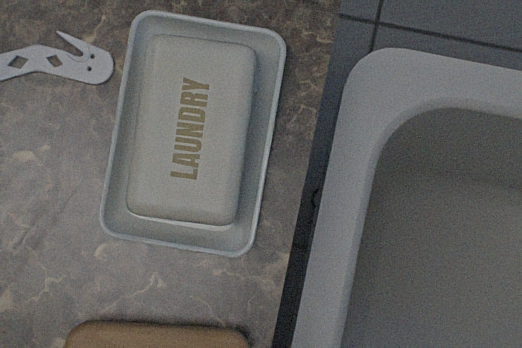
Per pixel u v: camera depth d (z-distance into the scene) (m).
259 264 0.570
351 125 0.627
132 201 0.535
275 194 0.571
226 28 0.558
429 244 0.952
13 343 0.569
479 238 0.952
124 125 0.563
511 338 0.949
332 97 1.490
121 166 0.564
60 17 0.575
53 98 0.573
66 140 0.573
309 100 0.573
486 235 0.952
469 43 1.493
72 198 0.571
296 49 0.574
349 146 0.626
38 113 0.573
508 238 0.952
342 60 1.492
